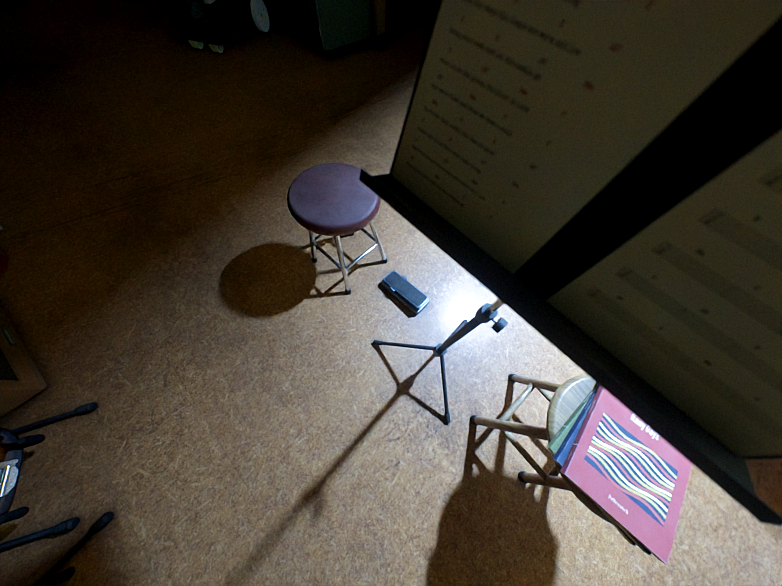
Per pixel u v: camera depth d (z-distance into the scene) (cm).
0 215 116.9
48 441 82.7
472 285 123.1
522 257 25.7
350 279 118.6
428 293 119.0
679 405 22.4
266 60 194.9
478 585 76.9
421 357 105.6
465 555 79.6
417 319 112.8
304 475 84.8
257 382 95.9
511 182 23.2
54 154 135.6
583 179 19.6
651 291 20.0
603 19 15.5
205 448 85.6
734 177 15.0
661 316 20.4
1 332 90.1
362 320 110.3
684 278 18.4
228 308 107.4
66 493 77.6
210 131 154.3
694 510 90.4
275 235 125.6
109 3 211.7
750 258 16.0
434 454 90.8
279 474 84.3
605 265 21.3
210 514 78.5
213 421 89.2
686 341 20.0
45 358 93.1
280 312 108.6
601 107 17.2
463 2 19.5
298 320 107.8
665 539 45.7
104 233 117.6
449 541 80.7
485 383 103.3
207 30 178.5
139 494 79.0
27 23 187.9
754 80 13.3
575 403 58.8
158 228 121.4
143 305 104.7
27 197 122.4
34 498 76.5
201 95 168.9
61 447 82.3
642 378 23.4
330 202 78.7
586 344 23.8
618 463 50.4
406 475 87.3
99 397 89.3
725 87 13.9
